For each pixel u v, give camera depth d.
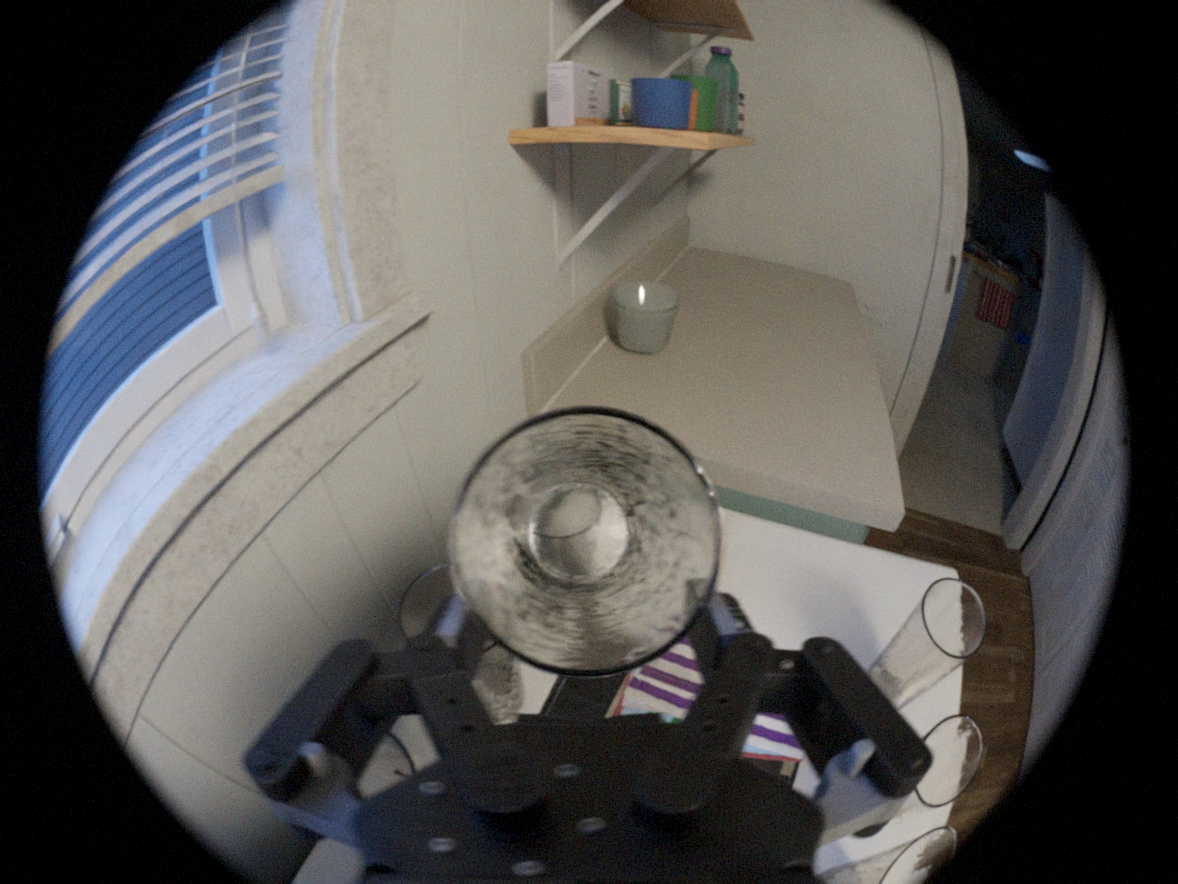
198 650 0.231
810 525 0.600
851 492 0.553
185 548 0.215
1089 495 0.820
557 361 0.694
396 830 0.053
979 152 2.741
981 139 2.347
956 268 1.058
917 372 1.298
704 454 0.614
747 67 0.947
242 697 0.274
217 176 0.192
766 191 1.201
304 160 0.244
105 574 0.135
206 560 0.235
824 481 0.570
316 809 0.057
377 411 0.383
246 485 0.265
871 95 0.815
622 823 0.059
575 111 0.413
